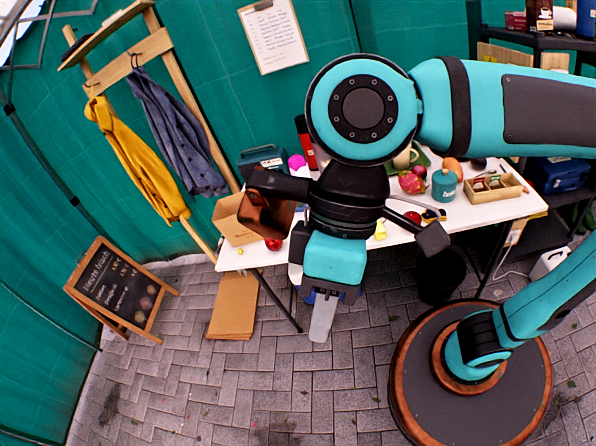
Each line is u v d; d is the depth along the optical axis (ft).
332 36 3.187
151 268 7.230
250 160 3.649
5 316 2.929
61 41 2.877
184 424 3.464
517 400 1.559
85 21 2.702
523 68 0.440
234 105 3.960
